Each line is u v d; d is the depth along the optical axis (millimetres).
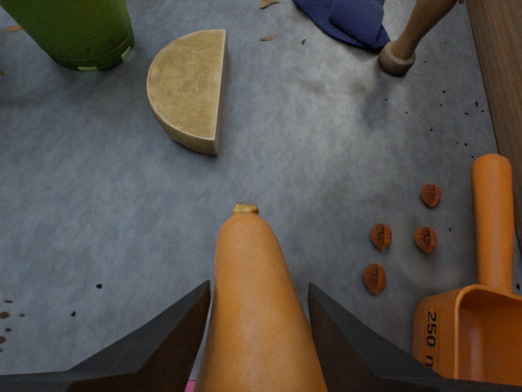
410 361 68
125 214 225
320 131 278
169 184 239
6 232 210
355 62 319
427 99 311
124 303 201
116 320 197
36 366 182
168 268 214
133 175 238
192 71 250
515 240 258
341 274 227
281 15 334
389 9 362
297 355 97
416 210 257
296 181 254
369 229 245
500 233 191
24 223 214
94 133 248
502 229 191
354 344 75
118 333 194
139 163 243
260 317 102
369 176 265
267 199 244
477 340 215
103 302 200
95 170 236
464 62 340
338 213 247
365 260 234
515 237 259
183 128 227
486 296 188
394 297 225
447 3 241
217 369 97
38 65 268
